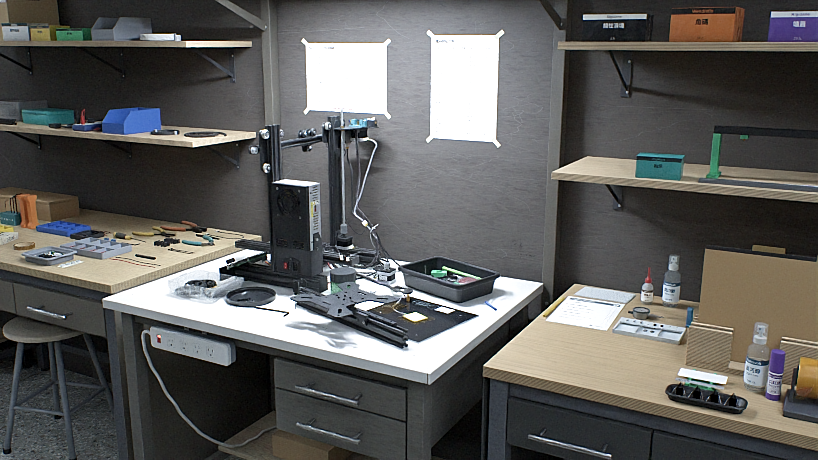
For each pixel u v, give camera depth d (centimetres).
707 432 142.8
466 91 220.6
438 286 202.2
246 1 251.6
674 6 189.4
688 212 198.0
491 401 162.8
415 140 232.1
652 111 197.1
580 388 151.0
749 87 185.1
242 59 257.4
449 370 183.2
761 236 190.8
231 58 259.1
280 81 251.7
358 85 237.6
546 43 206.7
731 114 188.2
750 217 191.1
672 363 162.1
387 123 235.6
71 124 278.0
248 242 234.5
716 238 196.0
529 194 218.0
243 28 254.5
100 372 282.3
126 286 217.8
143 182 292.6
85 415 299.5
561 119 204.4
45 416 298.6
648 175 173.4
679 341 172.2
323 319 187.2
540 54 208.1
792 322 152.9
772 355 144.0
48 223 277.1
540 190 216.2
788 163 184.4
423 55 224.9
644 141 199.6
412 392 163.4
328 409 175.8
